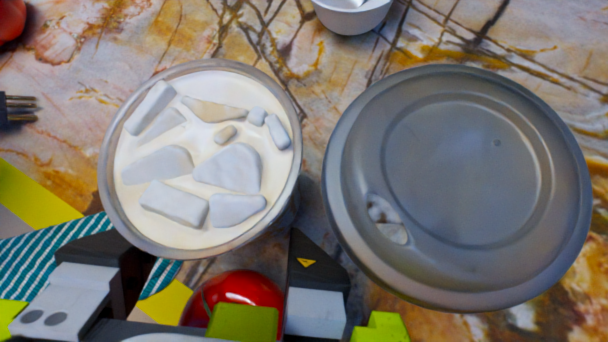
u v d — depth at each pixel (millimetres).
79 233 257
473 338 210
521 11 278
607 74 253
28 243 261
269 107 144
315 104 274
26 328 100
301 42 294
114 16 330
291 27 300
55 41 329
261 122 138
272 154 137
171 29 316
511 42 270
